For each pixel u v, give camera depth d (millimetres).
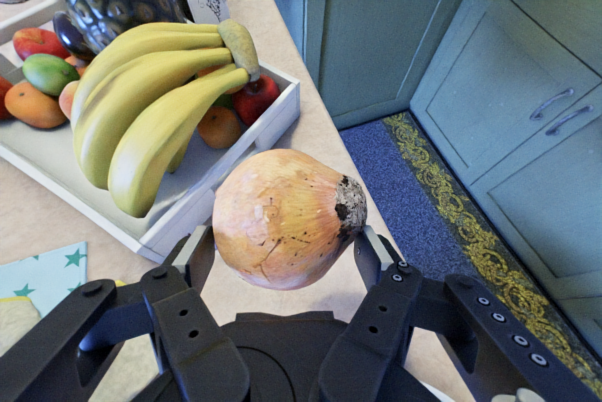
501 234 1307
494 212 1221
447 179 1428
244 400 60
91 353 102
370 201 404
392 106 1503
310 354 78
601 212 897
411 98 1502
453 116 1277
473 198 1385
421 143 1524
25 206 404
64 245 380
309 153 440
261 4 595
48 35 452
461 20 1116
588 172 891
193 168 421
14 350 81
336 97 1303
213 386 61
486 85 1093
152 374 312
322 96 1266
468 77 1154
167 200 398
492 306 96
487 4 1012
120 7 339
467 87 1170
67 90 398
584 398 72
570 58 846
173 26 331
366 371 65
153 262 368
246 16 579
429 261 1257
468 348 105
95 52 383
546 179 999
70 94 397
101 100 278
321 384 62
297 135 455
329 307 343
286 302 345
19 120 456
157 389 70
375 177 1441
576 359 1114
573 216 964
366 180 1434
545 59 897
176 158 380
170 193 403
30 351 80
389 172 1453
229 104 446
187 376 63
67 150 434
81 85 304
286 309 342
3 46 531
